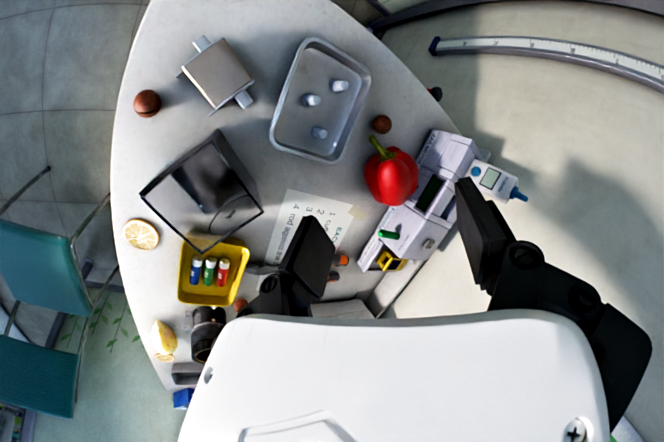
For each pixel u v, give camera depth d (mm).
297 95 188
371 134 259
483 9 317
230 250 256
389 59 204
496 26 299
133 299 216
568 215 214
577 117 189
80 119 383
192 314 287
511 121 307
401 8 517
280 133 204
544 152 253
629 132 104
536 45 216
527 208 280
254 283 314
